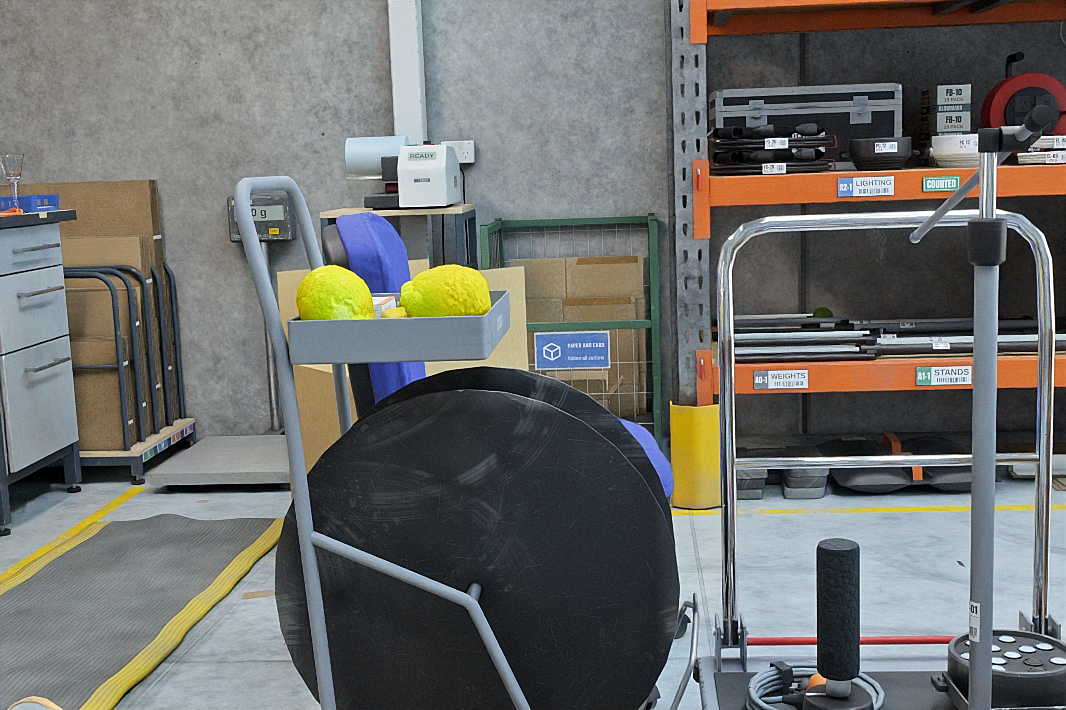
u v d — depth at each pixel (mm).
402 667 1858
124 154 4632
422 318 1709
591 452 1789
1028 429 4543
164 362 4564
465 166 4548
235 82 4563
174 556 3376
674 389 4464
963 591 2924
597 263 4517
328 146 4573
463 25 4475
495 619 1836
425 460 1808
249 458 4223
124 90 4597
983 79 4375
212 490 4108
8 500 3686
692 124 3570
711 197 3596
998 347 3662
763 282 4533
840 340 3699
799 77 4429
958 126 3968
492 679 1850
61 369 3996
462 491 1811
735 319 4180
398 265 2609
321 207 4608
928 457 1987
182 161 4620
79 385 4210
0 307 3623
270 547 3431
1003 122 3971
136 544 3481
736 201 3593
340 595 1848
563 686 1844
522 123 4511
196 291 4689
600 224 4544
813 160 3966
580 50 4459
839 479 3778
